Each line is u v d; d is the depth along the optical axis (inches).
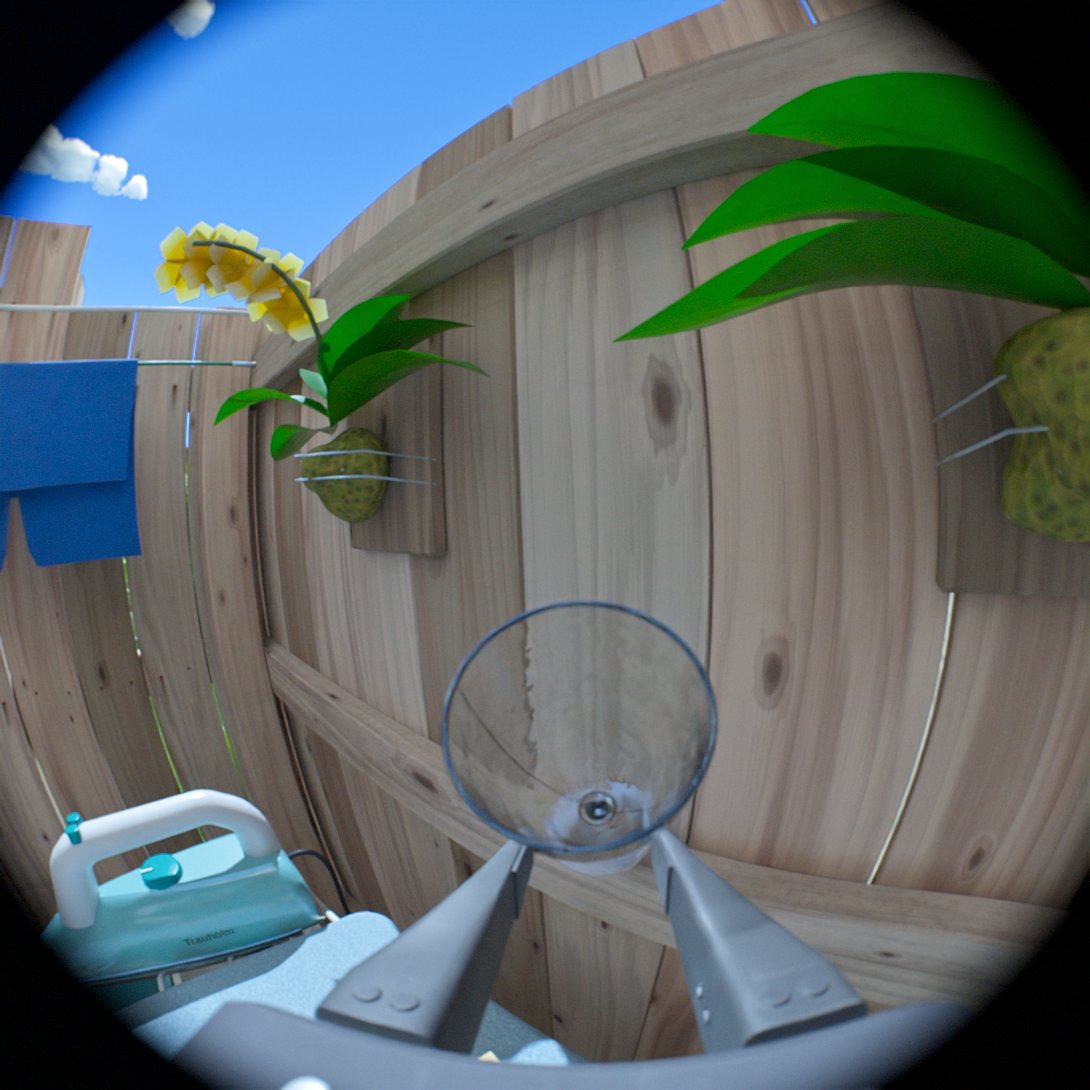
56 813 15.11
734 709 9.74
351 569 20.42
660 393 10.30
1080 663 4.29
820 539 8.31
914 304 6.03
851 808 7.73
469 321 14.09
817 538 8.35
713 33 6.90
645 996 11.68
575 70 10.05
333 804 28.39
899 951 5.15
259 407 29.46
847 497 7.86
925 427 6.58
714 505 9.77
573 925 13.76
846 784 7.87
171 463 25.08
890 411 7.03
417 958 2.11
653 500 10.71
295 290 12.93
